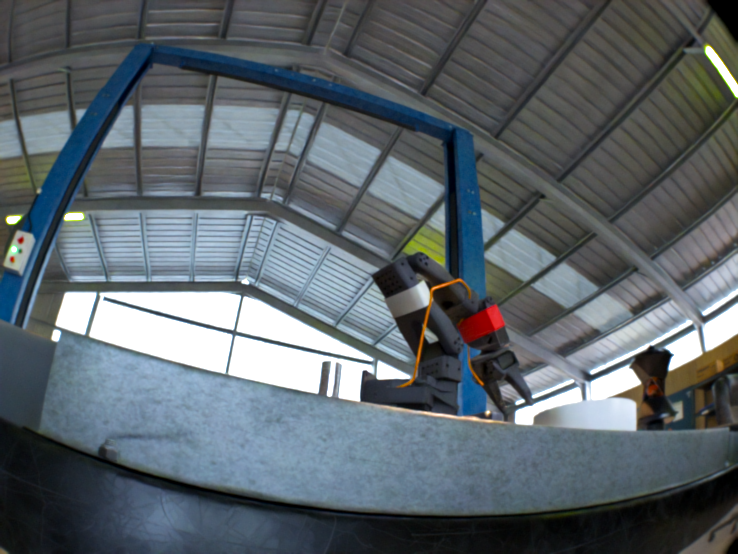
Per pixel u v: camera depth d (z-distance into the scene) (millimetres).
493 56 3876
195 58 3450
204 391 284
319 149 5823
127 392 265
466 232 3460
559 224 5366
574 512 286
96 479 198
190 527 207
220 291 9070
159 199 6317
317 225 7031
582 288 6082
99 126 2826
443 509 301
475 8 3488
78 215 5668
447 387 565
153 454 255
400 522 246
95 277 8230
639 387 6101
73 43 3383
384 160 5504
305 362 9248
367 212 6524
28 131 4273
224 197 6627
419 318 581
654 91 3196
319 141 5704
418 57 4243
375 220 6605
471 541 253
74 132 2692
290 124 5579
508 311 7237
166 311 8683
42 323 7549
